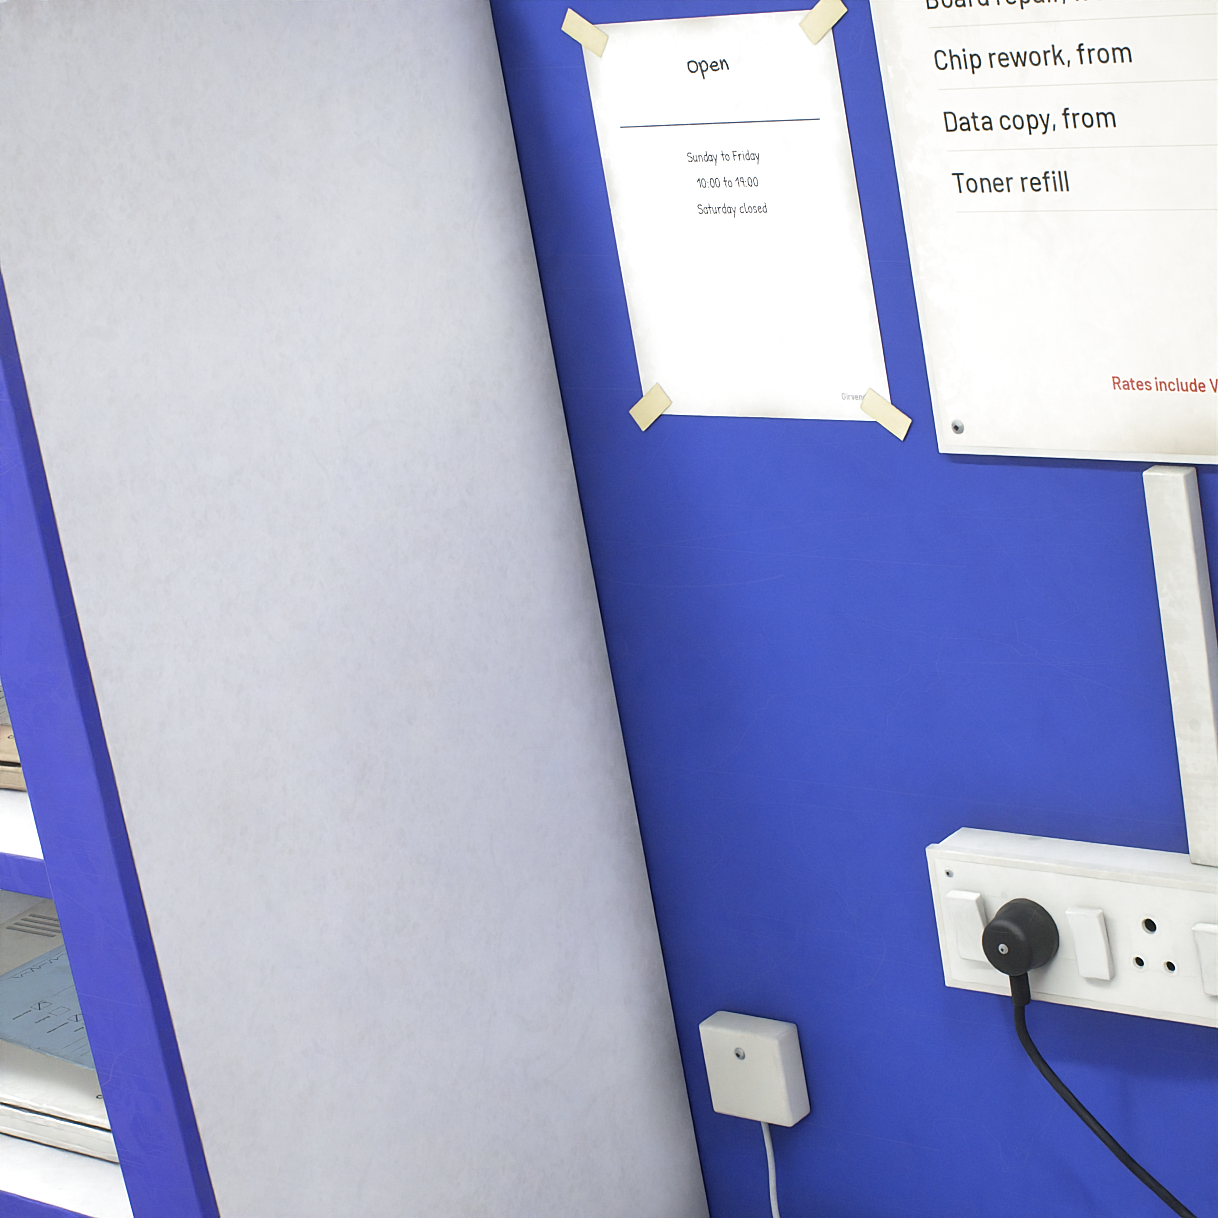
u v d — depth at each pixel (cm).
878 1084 189.7
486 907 184.9
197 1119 168.6
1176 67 153.8
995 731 175.4
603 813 192.2
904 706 178.9
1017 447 167.4
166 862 166.0
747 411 178.9
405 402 177.4
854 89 167.1
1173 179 156.0
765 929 191.4
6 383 156.1
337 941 175.8
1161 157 156.0
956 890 175.9
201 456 166.2
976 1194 187.7
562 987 190.3
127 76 160.7
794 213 172.2
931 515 173.3
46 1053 194.1
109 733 162.5
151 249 162.7
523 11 179.5
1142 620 166.8
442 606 180.6
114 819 163.1
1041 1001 179.7
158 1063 166.9
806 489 178.2
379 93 174.3
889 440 173.4
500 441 183.4
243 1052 170.9
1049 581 169.7
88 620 161.0
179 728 166.1
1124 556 166.2
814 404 175.7
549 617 187.5
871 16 164.8
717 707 187.9
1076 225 160.5
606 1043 193.7
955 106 162.7
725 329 177.9
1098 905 170.4
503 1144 187.2
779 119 170.7
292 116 169.5
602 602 190.9
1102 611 168.2
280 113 168.9
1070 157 159.4
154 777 165.0
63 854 166.0
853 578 178.2
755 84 170.9
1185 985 168.5
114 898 164.4
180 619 165.7
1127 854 171.3
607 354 184.1
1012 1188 185.7
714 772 189.7
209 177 165.4
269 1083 172.5
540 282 185.5
